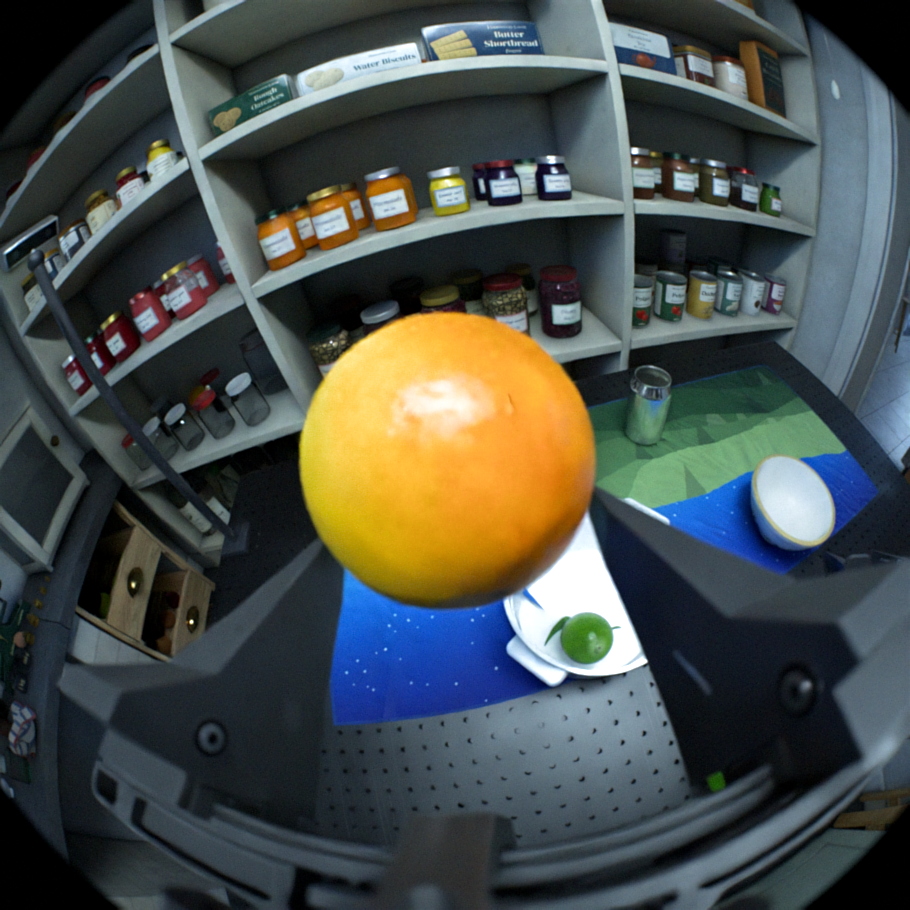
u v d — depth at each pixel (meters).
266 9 0.142
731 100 0.270
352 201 0.552
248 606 0.065
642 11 0.222
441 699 0.337
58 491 0.543
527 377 0.064
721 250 0.783
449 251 0.759
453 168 0.448
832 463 0.396
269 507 0.586
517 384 0.062
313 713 0.067
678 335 0.684
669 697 0.057
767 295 0.674
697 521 0.415
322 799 0.254
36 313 0.309
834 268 0.497
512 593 0.075
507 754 0.282
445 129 0.537
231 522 0.579
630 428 0.514
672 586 0.055
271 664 0.059
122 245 0.456
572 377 1.083
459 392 0.059
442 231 0.488
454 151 0.580
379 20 0.296
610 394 0.618
